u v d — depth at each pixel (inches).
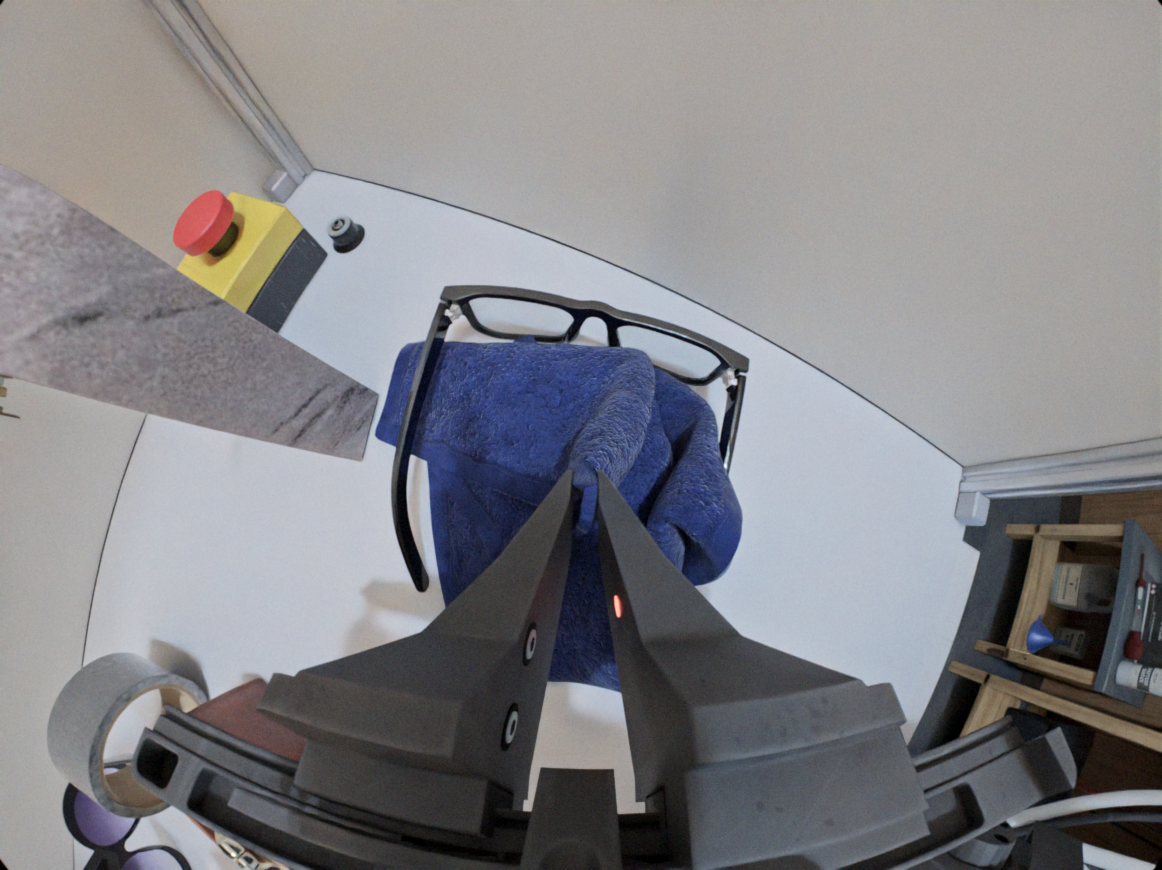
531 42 3.92
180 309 2.84
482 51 4.25
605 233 7.69
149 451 7.49
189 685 5.87
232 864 5.24
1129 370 2.73
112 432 6.65
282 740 5.48
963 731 25.41
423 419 7.34
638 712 2.36
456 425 7.01
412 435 6.52
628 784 6.59
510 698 2.04
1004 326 4.08
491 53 4.26
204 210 5.41
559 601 3.53
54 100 2.34
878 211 4.05
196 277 6.18
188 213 5.41
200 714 4.52
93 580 6.56
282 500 7.47
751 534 7.66
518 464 6.61
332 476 7.62
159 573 6.91
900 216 3.89
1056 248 2.59
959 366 5.44
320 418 5.94
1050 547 29.68
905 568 7.55
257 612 6.96
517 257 8.63
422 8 3.63
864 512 7.78
